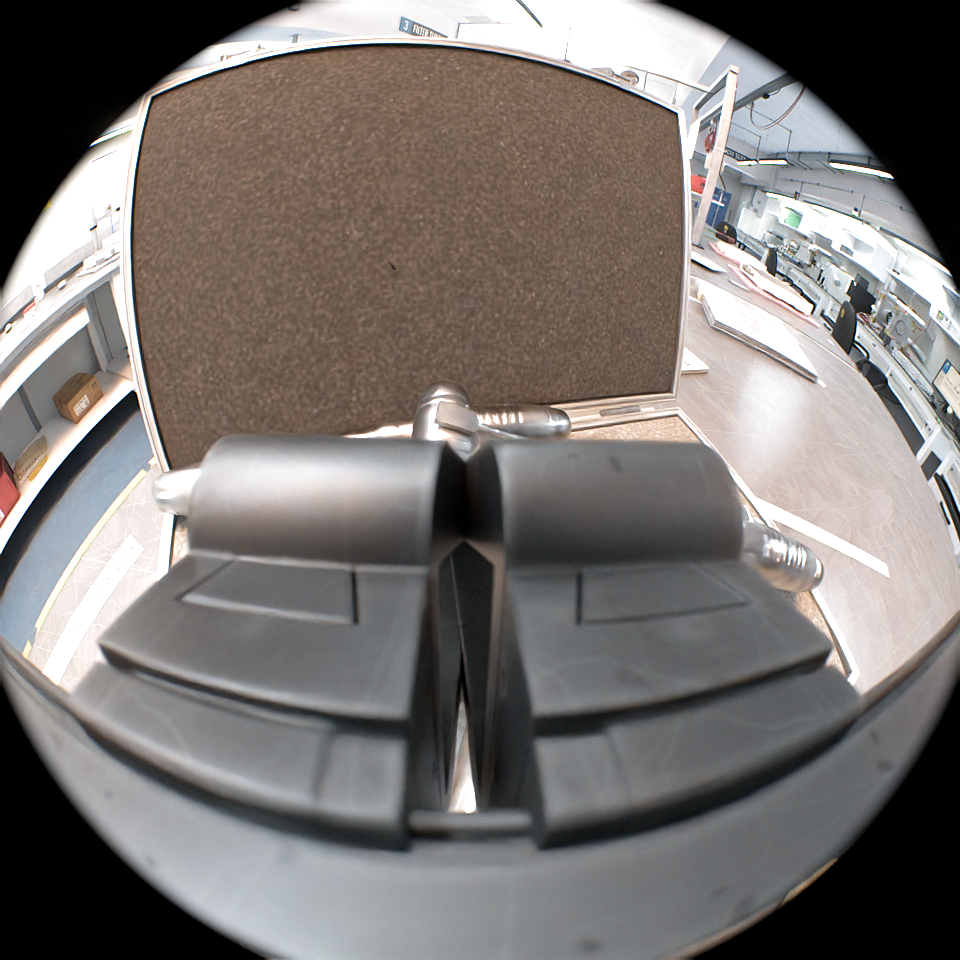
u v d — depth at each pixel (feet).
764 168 15.418
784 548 0.499
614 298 0.750
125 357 4.944
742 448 1.188
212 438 0.592
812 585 0.515
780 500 1.043
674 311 0.819
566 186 0.595
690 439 0.869
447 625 0.201
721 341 1.831
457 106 0.453
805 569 0.500
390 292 0.600
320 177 0.456
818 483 1.141
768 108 6.697
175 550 0.529
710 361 1.609
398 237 0.557
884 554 0.941
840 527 1.002
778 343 1.932
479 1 4.736
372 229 0.535
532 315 0.710
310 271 0.533
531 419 0.692
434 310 0.643
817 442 1.339
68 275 3.021
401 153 0.478
